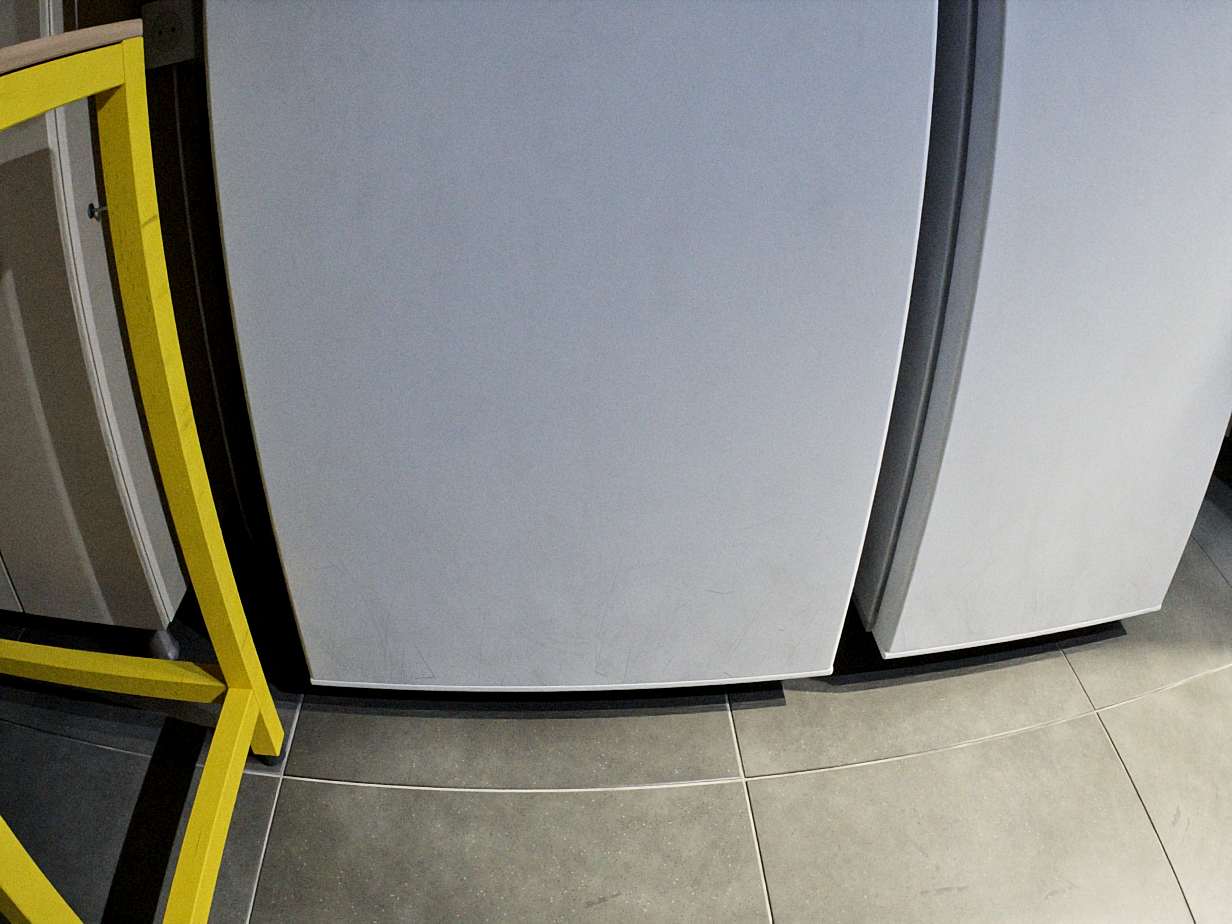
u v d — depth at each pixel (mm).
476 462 782
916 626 934
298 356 720
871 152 644
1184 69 581
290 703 972
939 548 874
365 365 728
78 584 901
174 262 976
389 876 767
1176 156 633
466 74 606
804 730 947
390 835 814
